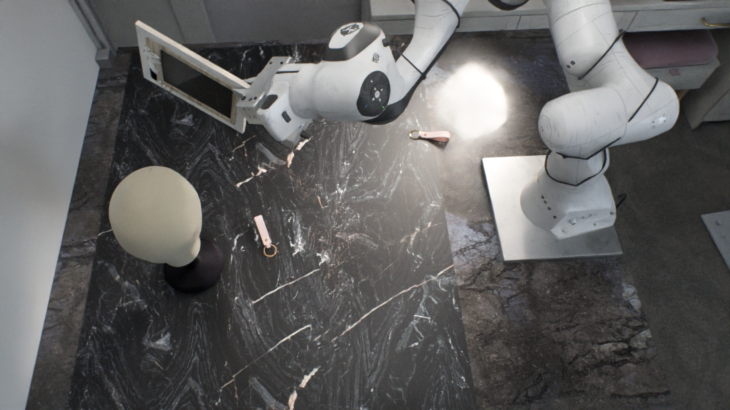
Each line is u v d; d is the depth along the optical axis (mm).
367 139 1360
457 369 1087
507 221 1234
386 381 1074
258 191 1281
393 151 1343
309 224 1241
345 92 765
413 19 1728
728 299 2054
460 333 1123
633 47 2057
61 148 1236
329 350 1102
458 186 1298
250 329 1120
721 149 2395
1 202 1005
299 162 1323
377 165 1323
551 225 1202
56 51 1239
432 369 1087
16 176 1057
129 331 1114
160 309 1138
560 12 963
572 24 947
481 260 1205
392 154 1339
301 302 1150
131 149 1334
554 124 920
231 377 1073
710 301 2049
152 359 1087
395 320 1135
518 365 1094
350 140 1358
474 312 1147
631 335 1128
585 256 1202
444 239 1228
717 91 2268
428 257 1206
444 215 1258
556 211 1163
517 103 1426
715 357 1946
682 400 1872
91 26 1392
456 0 904
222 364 1085
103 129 1364
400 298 1158
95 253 1198
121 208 892
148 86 1433
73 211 1249
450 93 1439
